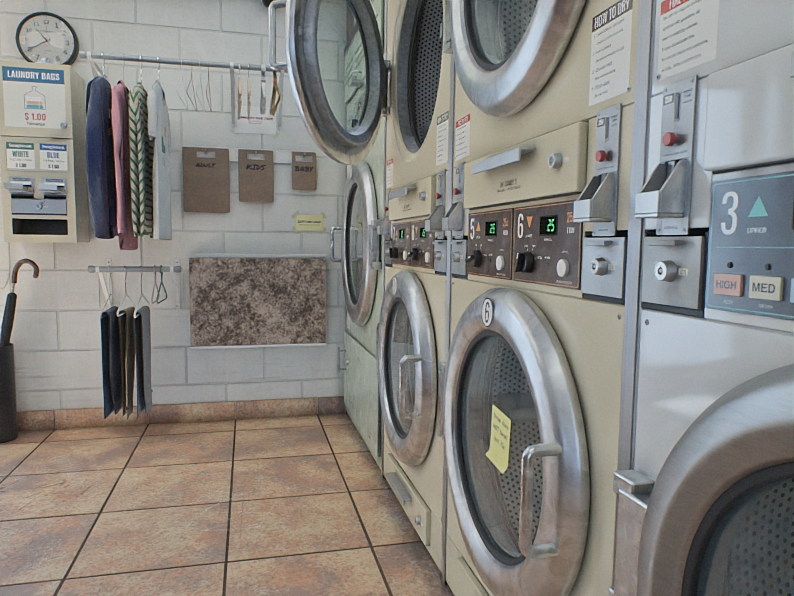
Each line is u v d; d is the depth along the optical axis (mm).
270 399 3388
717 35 708
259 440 2996
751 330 665
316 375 3436
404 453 1959
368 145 2182
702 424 672
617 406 909
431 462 1845
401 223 2157
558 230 1069
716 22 709
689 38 752
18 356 3075
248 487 2420
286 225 3321
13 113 2750
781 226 623
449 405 1523
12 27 2936
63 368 3129
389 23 2311
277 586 1724
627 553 822
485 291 1344
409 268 2068
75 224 2851
